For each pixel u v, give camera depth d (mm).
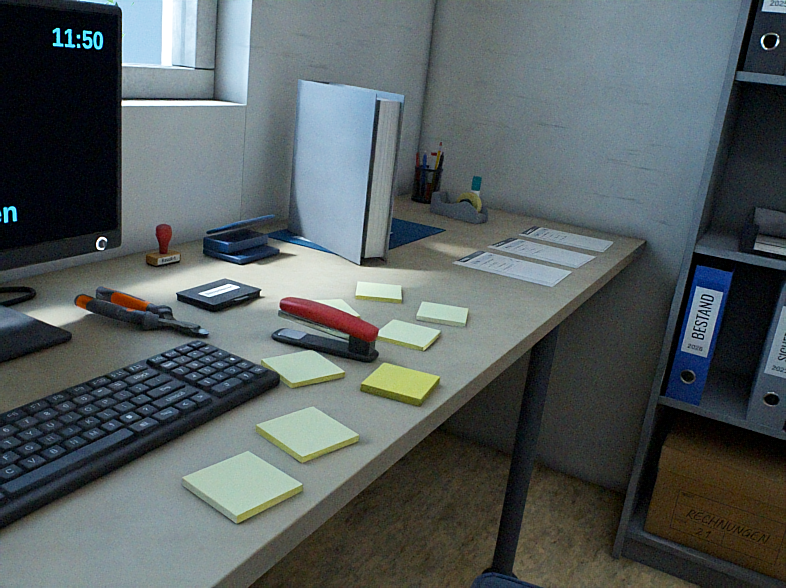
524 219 2034
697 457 1708
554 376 2163
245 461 698
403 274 1387
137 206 1313
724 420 1647
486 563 1772
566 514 2008
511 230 1875
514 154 2076
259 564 596
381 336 1050
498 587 1003
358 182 1379
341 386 895
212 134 1435
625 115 1909
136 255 1318
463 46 2079
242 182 1550
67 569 543
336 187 1439
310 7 1604
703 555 1744
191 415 759
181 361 856
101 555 562
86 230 987
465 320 1152
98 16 922
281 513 639
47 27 865
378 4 1836
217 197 1492
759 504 1666
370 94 1323
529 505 2031
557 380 2161
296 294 1207
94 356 899
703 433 1826
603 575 1775
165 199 1368
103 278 1179
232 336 1007
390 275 1371
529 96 2020
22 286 1082
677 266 1928
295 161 1552
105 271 1213
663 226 1923
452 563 1759
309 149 1503
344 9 1716
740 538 1704
